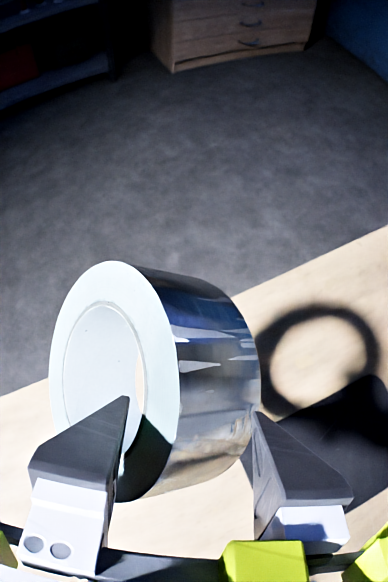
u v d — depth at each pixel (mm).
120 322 219
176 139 1724
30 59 1700
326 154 1707
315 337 447
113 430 133
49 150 1703
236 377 162
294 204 1562
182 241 1473
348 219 1536
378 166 1692
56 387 215
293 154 1696
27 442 388
